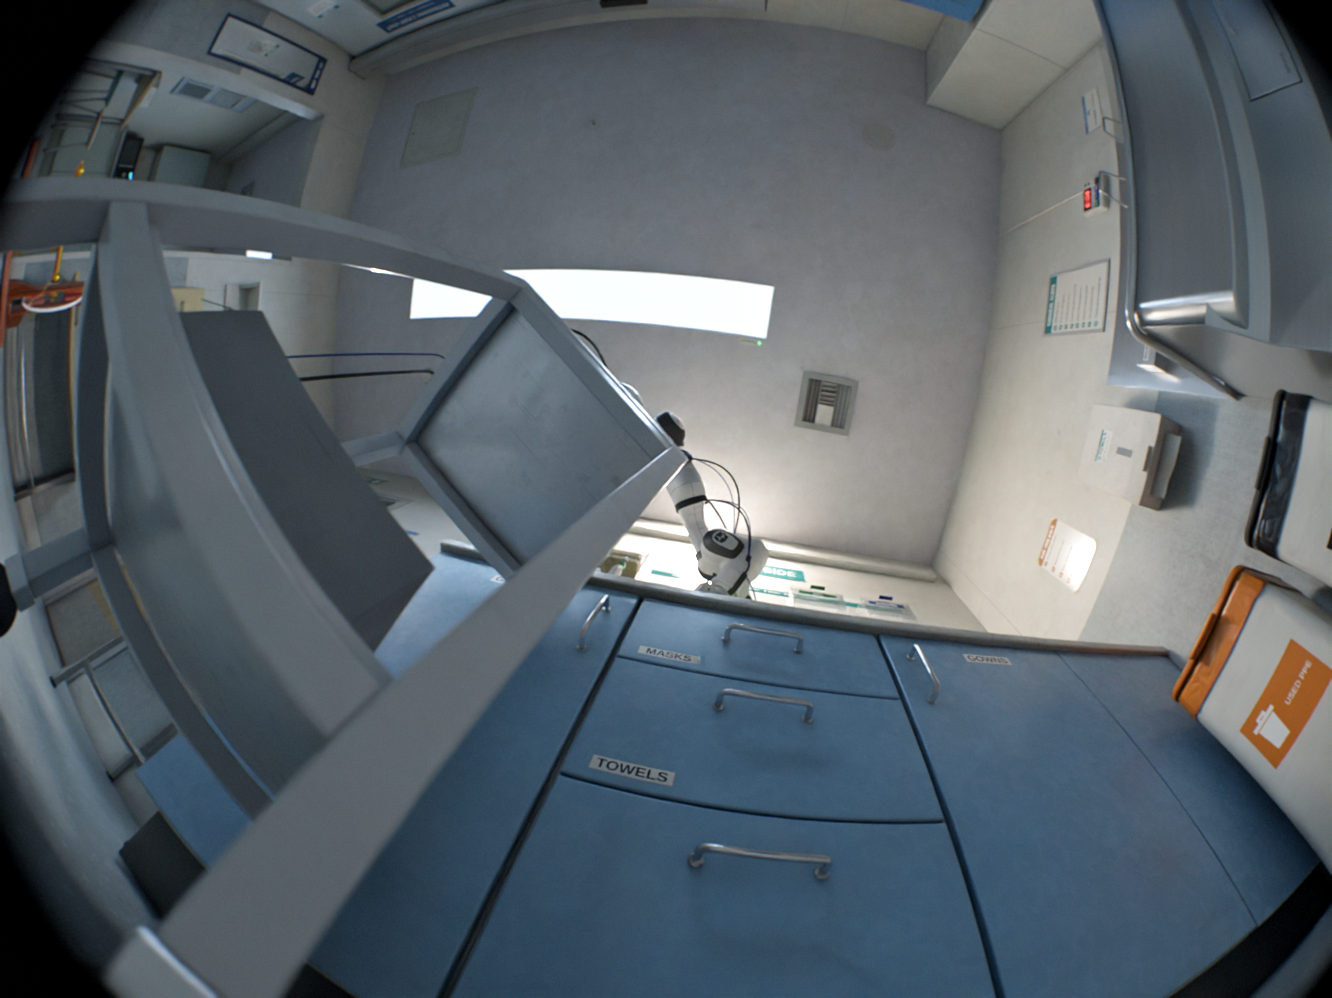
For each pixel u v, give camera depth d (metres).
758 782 0.452
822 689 0.634
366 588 0.186
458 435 0.672
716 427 2.442
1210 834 0.243
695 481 1.250
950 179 1.806
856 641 0.777
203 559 0.080
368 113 1.829
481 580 0.791
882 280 2.073
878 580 2.212
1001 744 0.515
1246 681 0.332
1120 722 0.532
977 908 0.281
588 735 0.487
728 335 2.276
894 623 0.826
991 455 1.987
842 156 1.863
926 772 0.472
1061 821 0.362
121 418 0.121
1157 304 0.514
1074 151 1.059
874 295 2.106
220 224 0.132
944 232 1.925
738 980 0.229
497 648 0.170
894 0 1.141
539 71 1.795
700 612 0.814
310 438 0.200
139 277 0.068
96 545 0.146
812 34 1.572
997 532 1.849
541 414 0.645
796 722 0.558
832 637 0.783
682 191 2.038
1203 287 0.385
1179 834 0.272
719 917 0.288
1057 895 0.264
